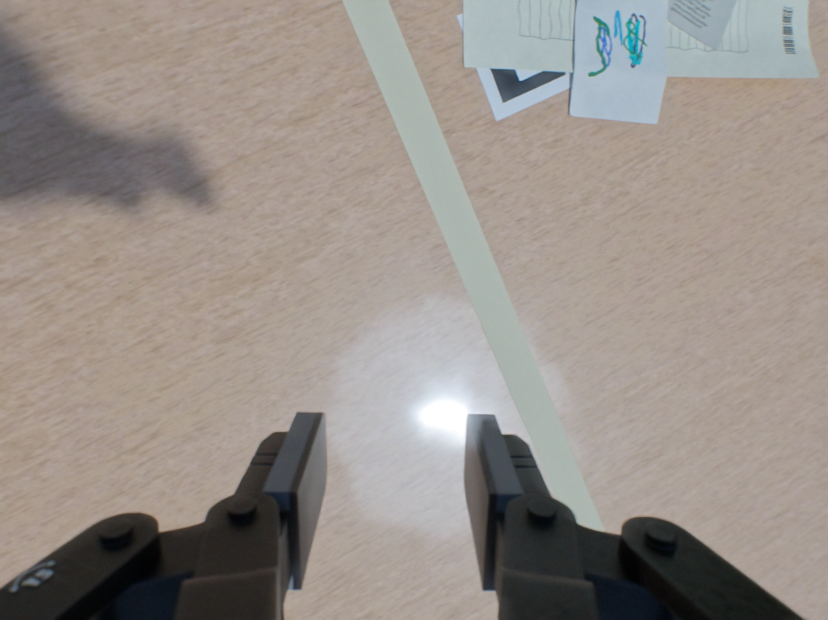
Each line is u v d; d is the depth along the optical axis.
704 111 0.398
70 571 0.078
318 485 0.126
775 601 0.076
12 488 0.306
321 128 0.324
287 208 0.325
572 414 0.403
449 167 0.350
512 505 0.096
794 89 0.417
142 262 0.308
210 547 0.084
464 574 0.397
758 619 0.073
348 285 0.342
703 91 0.395
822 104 0.427
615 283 0.397
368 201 0.338
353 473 0.362
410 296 0.355
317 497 0.125
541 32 0.353
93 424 0.313
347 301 0.344
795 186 0.431
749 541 0.474
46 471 0.309
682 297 0.416
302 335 0.339
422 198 0.348
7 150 0.282
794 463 0.475
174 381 0.322
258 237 0.323
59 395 0.305
